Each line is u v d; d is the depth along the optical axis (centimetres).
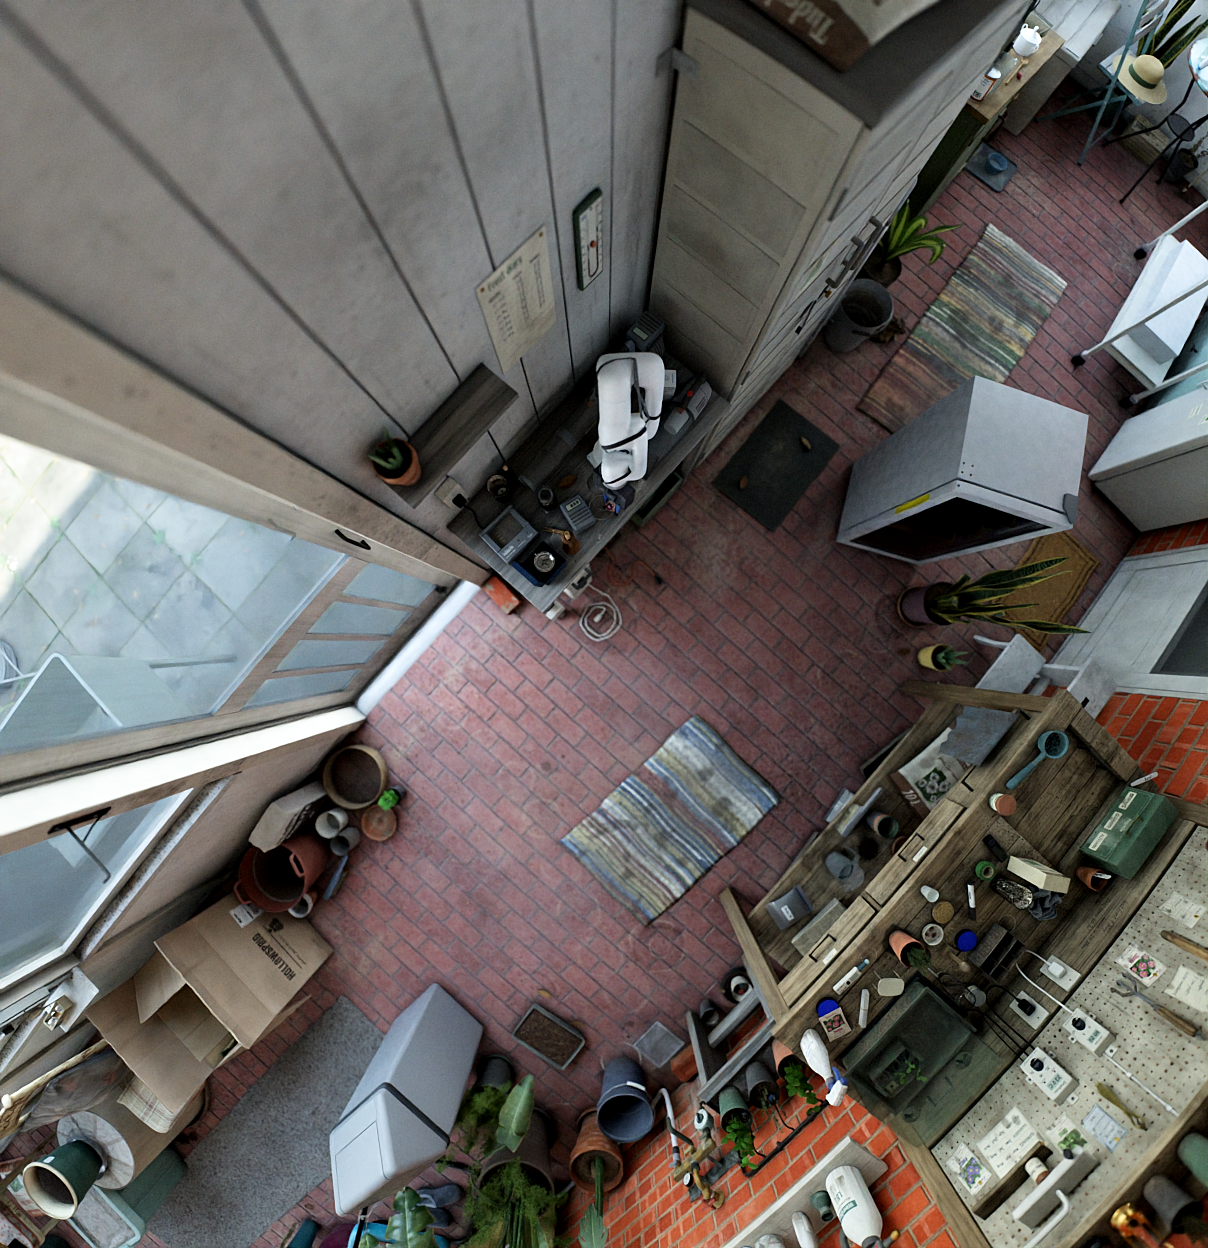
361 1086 183.2
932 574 234.1
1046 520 149.7
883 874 155.9
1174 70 205.3
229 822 186.3
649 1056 225.4
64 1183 162.7
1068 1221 85.5
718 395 157.9
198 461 66.2
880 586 234.4
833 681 232.6
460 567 189.4
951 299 239.4
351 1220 223.1
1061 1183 89.3
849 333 222.4
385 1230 185.8
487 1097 188.4
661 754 231.4
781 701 232.8
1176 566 200.4
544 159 78.0
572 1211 208.7
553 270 103.7
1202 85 171.9
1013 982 139.9
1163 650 179.6
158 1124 175.6
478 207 75.5
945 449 160.2
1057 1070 110.6
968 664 232.0
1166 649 178.8
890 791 206.8
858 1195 119.9
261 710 161.7
